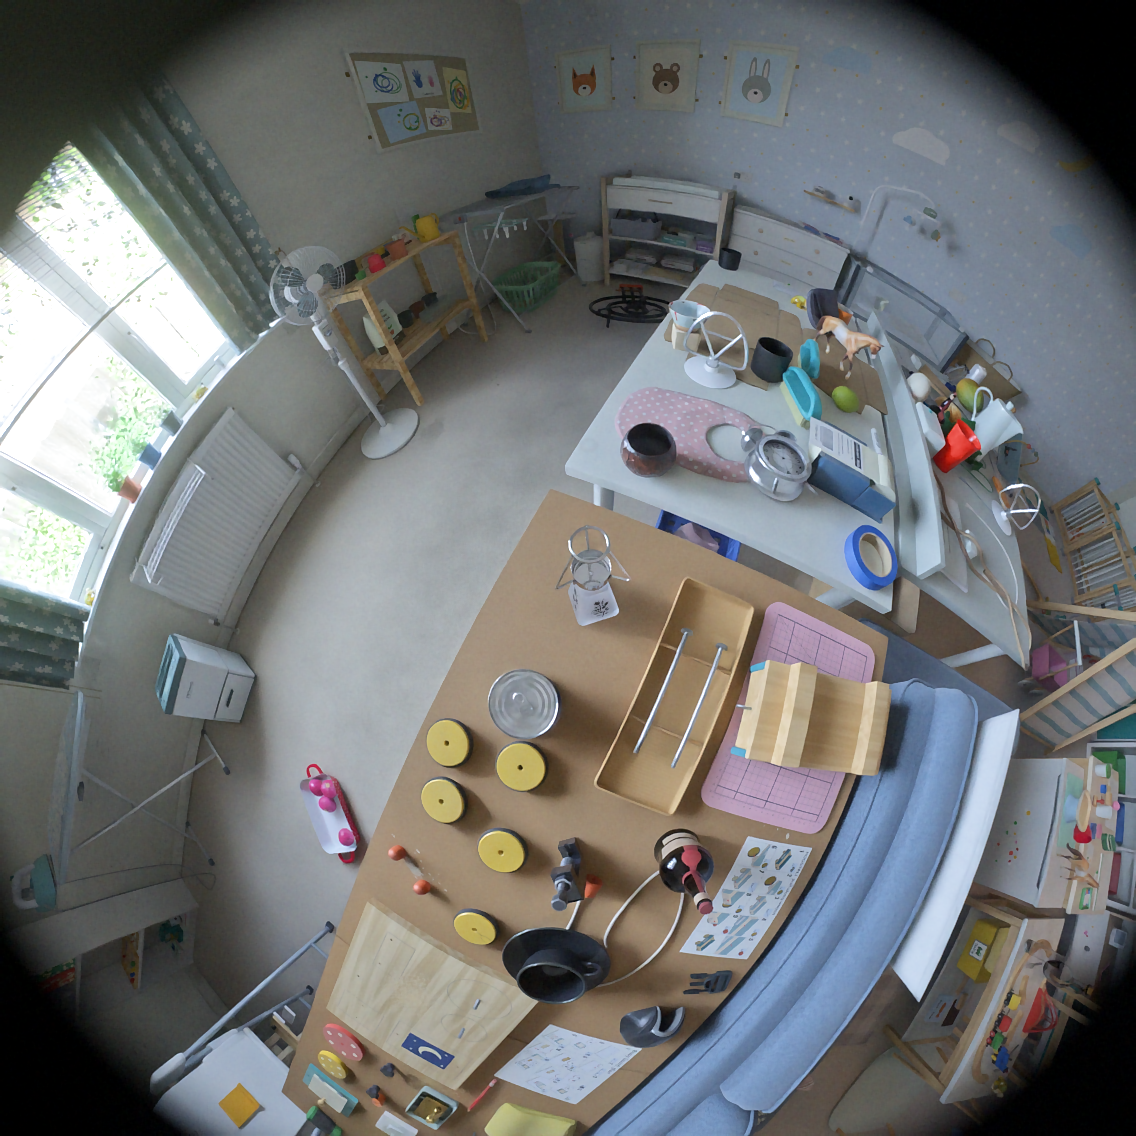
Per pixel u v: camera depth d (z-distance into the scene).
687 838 0.329
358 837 0.949
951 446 0.455
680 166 1.157
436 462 1.521
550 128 1.040
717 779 0.379
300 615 1.306
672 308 0.582
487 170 1.151
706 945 0.288
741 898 0.313
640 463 0.487
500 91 0.629
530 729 0.386
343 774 1.062
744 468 0.530
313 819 0.944
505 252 1.886
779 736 0.332
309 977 0.622
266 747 1.094
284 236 0.606
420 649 1.223
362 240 0.959
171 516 0.726
